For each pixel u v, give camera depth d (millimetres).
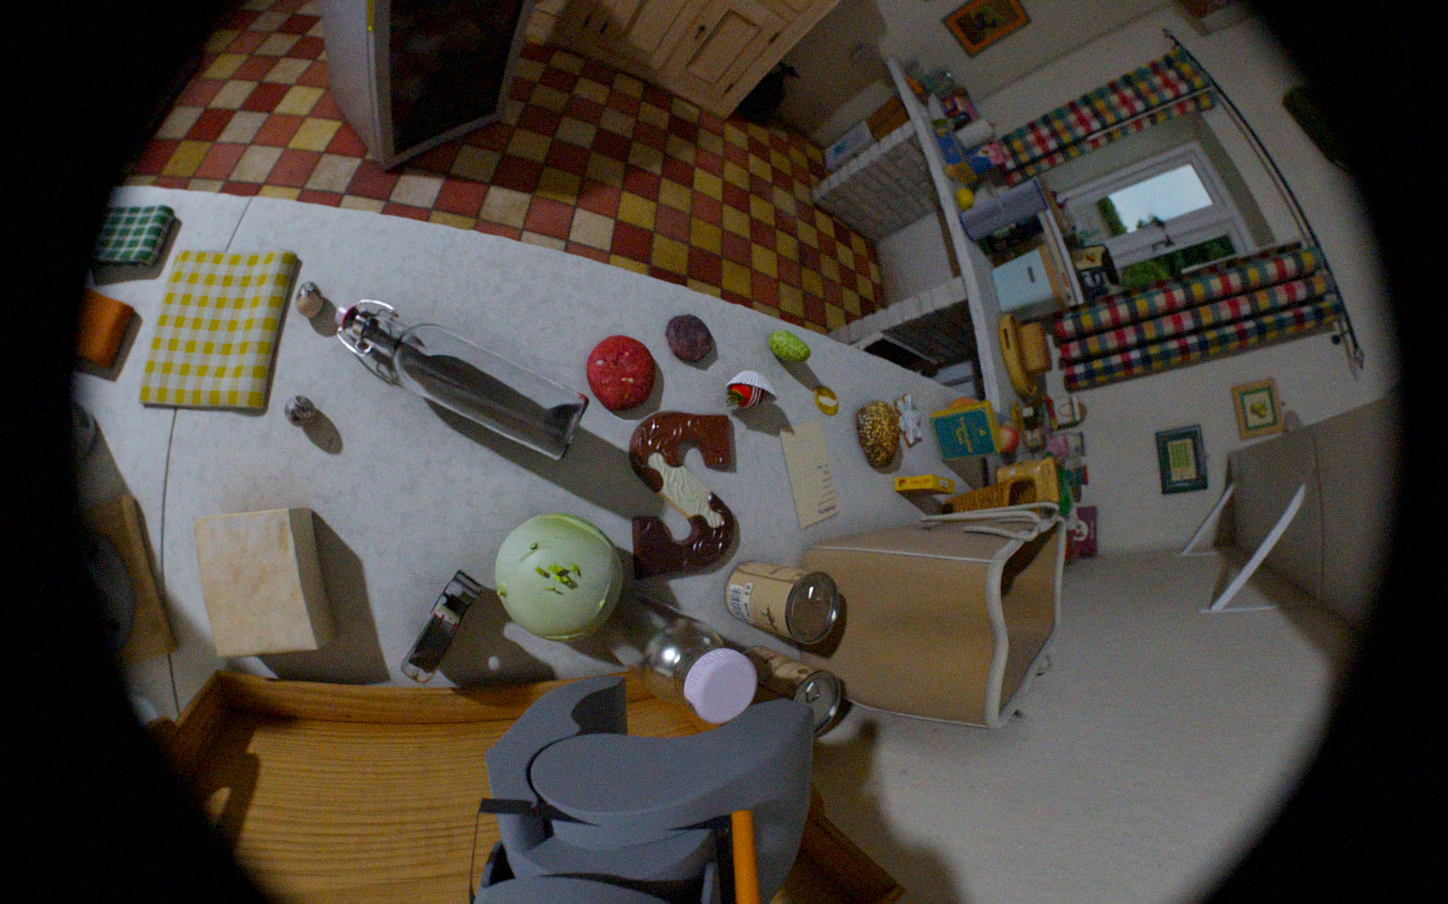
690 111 1607
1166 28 688
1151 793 143
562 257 384
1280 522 315
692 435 432
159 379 120
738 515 465
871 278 2240
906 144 1542
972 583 318
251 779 84
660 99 1508
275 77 499
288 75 531
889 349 1737
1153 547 1002
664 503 412
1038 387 1498
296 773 113
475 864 125
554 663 313
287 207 204
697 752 98
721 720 217
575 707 121
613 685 153
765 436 510
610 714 146
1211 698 208
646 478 397
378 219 267
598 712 139
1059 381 1417
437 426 292
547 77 1172
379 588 237
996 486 691
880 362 706
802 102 1902
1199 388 906
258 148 517
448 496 289
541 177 1133
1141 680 315
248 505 174
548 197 1142
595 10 1070
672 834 70
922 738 350
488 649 282
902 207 1994
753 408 505
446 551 279
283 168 586
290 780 105
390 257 275
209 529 129
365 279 259
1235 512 738
